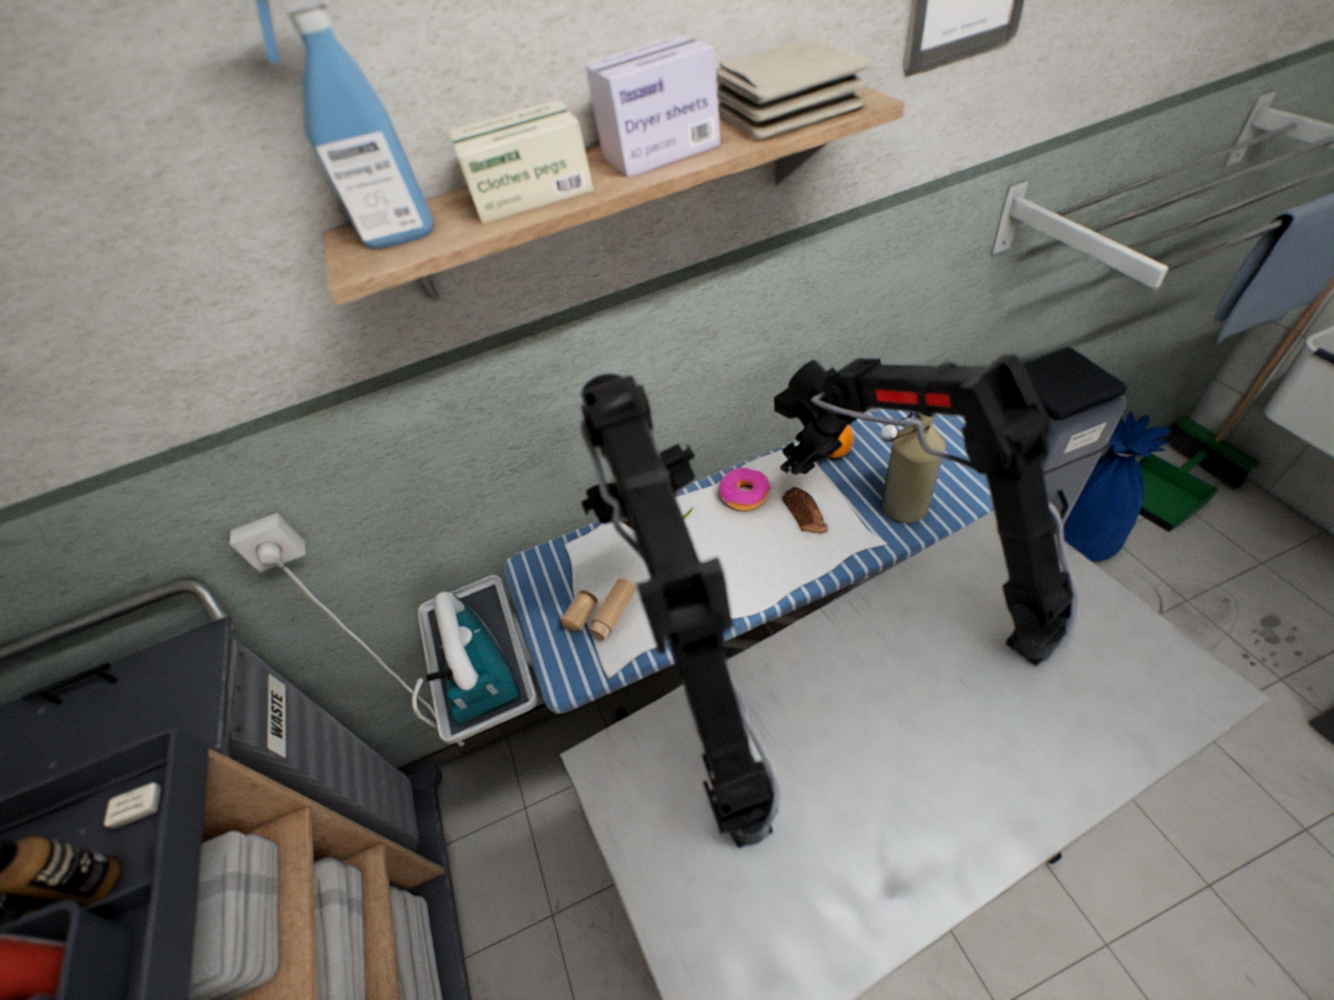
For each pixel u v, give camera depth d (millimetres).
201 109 734
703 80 788
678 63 763
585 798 914
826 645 1012
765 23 896
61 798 897
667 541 619
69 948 685
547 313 1072
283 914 1024
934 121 1102
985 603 1019
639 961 1562
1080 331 1690
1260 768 1635
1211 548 2048
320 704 1546
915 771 874
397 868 1461
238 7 689
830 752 906
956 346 1537
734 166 830
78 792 902
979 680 941
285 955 986
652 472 647
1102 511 1905
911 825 832
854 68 820
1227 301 1265
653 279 1104
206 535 1113
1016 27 1027
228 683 1065
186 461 1009
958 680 946
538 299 1048
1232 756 1661
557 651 1120
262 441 1034
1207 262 1695
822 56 840
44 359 842
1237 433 2169
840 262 1232
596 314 1108
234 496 1082
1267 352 1989
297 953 985
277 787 1067
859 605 1049
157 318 860
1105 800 819
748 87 820
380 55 761
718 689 694
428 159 853
